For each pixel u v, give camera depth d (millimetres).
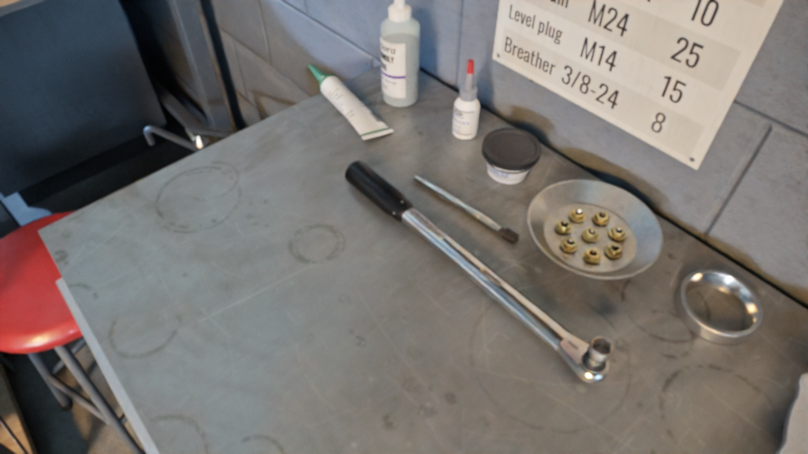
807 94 458
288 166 691
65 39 1633
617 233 581
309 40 1101
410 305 548
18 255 1040
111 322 538
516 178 653
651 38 542
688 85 537
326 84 765
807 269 538
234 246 603
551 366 501
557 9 611
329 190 661
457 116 699
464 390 487
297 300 554
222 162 698
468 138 719
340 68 1063
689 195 604
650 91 573
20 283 994
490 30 709
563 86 661
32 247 1053
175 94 2211
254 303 552
